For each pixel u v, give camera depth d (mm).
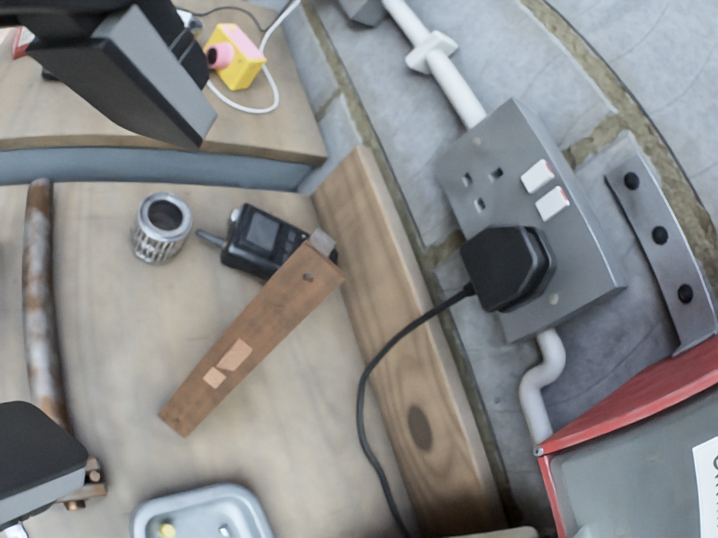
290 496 320
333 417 375
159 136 68
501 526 317
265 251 367
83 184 313
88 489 204
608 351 269
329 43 477
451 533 345
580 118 268
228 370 251
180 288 339
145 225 300
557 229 258
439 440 355
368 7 380
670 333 232
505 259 256
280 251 381
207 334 338
